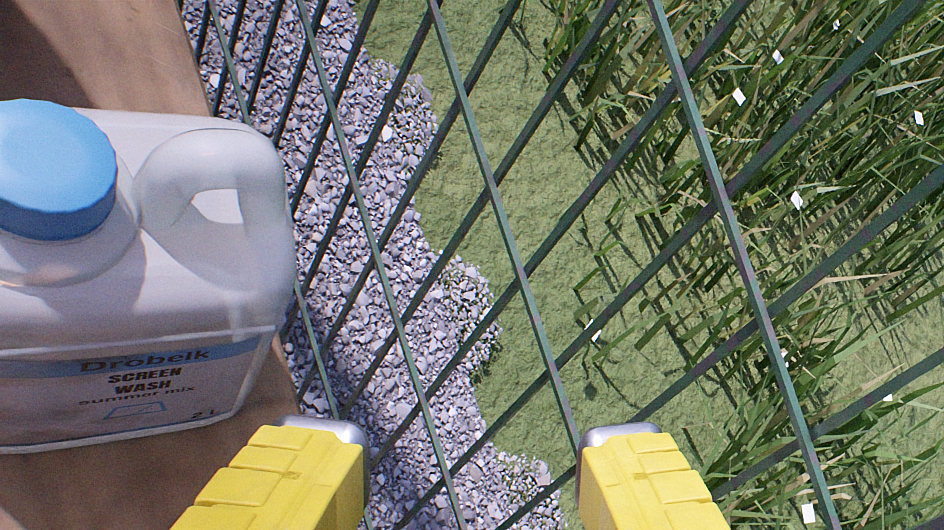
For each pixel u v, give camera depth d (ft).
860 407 1.383
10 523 1.735
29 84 1.929
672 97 1.542
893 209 1.270
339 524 0.586
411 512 2.617
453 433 4.882
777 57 6.835
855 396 6.476
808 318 6.576
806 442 1.460
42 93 1.936
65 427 1.700
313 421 0.619
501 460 5.023
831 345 6.557
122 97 2.015
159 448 1.889
